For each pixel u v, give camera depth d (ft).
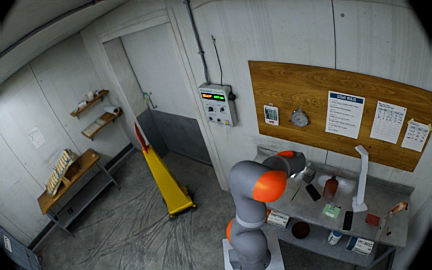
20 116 6.539
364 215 3.553
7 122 5.998
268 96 4.549
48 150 8.031
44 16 1.666
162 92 8.626
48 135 7.933
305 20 3.013
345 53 2.928
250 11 3.506
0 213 5.718
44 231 7.847
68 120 8.712
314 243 5.159
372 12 2.144
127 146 11.862
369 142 3.542
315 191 4.416
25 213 7.014
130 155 12.268
